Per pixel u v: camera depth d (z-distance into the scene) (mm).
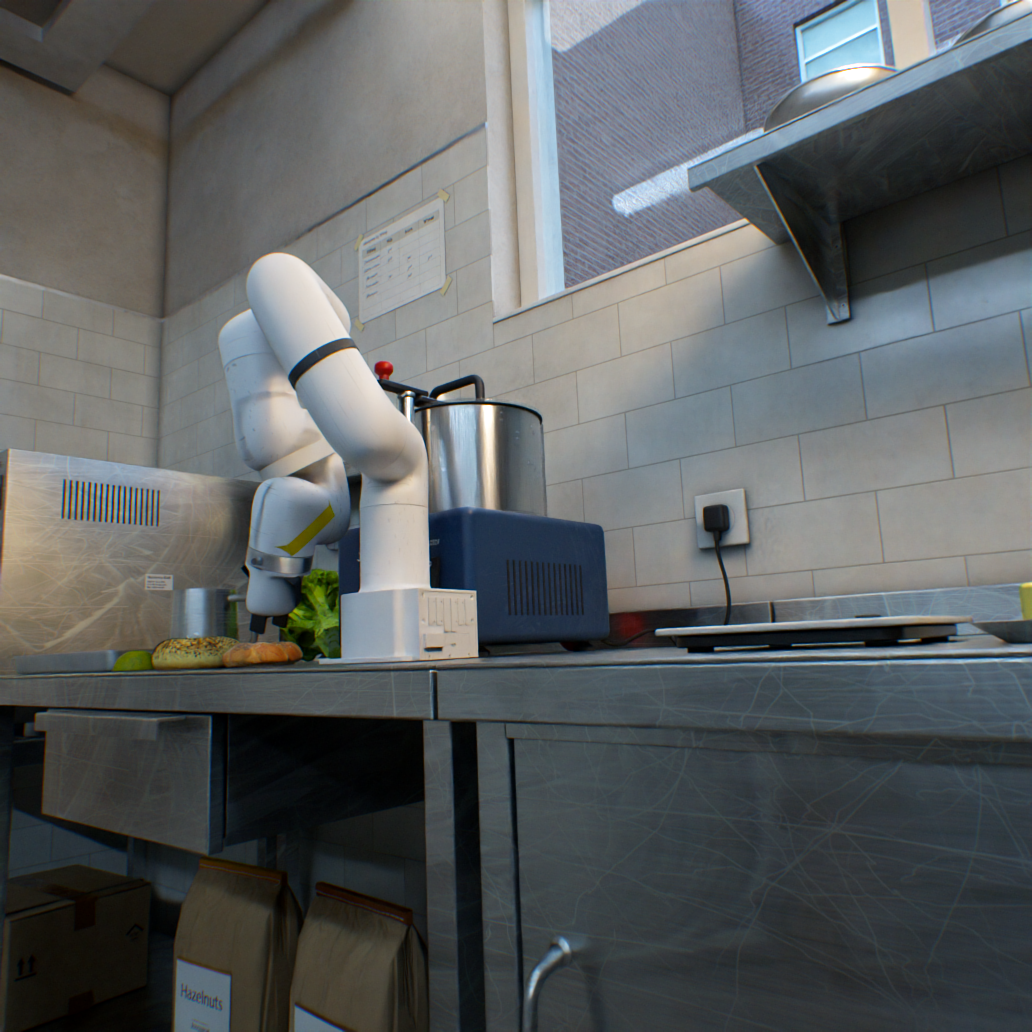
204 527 1859
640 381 1401
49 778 1167
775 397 1236
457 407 1123
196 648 1016
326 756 1009
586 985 585
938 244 1105
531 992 568
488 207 1693
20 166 2389
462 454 1111
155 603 1749
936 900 445
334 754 1018
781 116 1035
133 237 2622
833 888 481
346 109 2083
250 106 2416
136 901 1840
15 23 2236
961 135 993
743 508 1236
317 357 855
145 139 2702
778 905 501
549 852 618
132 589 1716
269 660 962
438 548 1027
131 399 2535
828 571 1158
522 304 1725
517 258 1743
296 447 982
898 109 938
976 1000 428
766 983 501
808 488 1189
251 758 933
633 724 540
